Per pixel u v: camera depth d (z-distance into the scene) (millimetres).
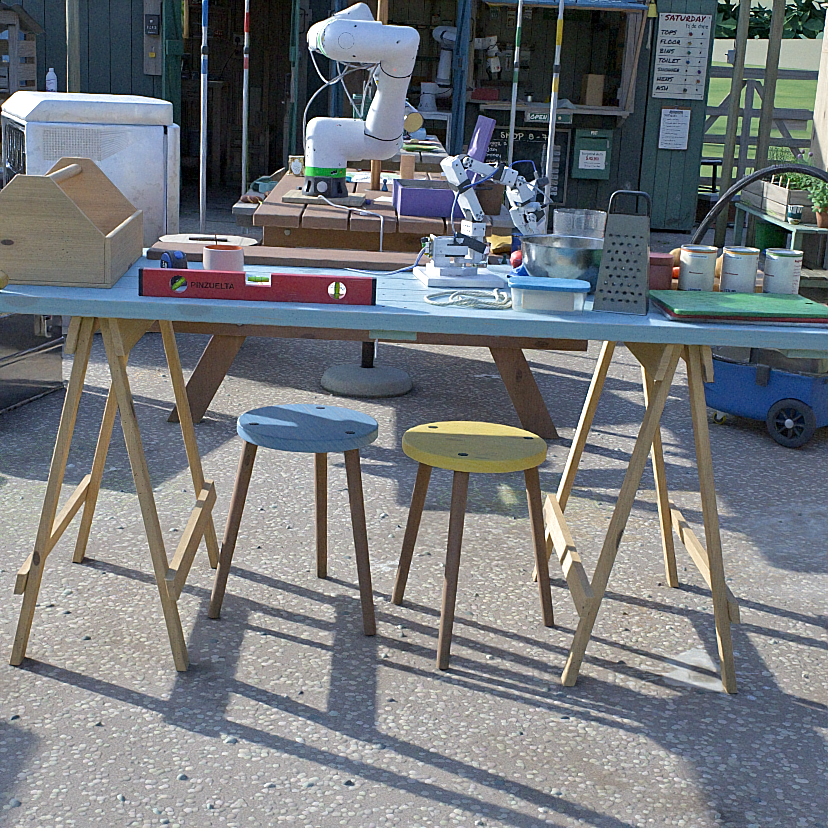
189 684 2738
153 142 5789
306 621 3067
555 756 2530
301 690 2731
